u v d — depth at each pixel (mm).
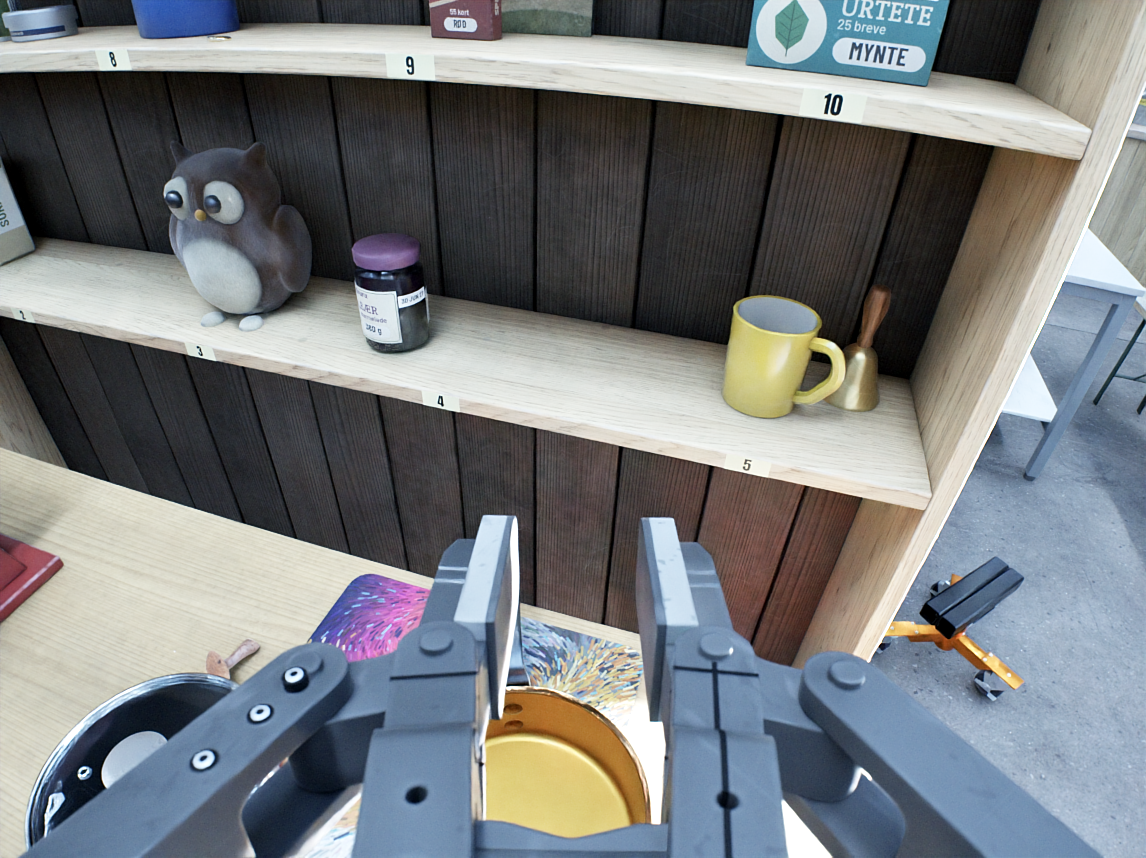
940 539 1940
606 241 715
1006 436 2379
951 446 530
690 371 693
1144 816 1269
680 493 894
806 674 93
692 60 469
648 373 687
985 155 558
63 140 846
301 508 1175
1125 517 2038
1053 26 447
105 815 70
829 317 692
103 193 881
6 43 625
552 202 707
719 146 625
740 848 64
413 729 78
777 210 644
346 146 737
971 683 1545
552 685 660
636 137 642
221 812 75
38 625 683
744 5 548
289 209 704
